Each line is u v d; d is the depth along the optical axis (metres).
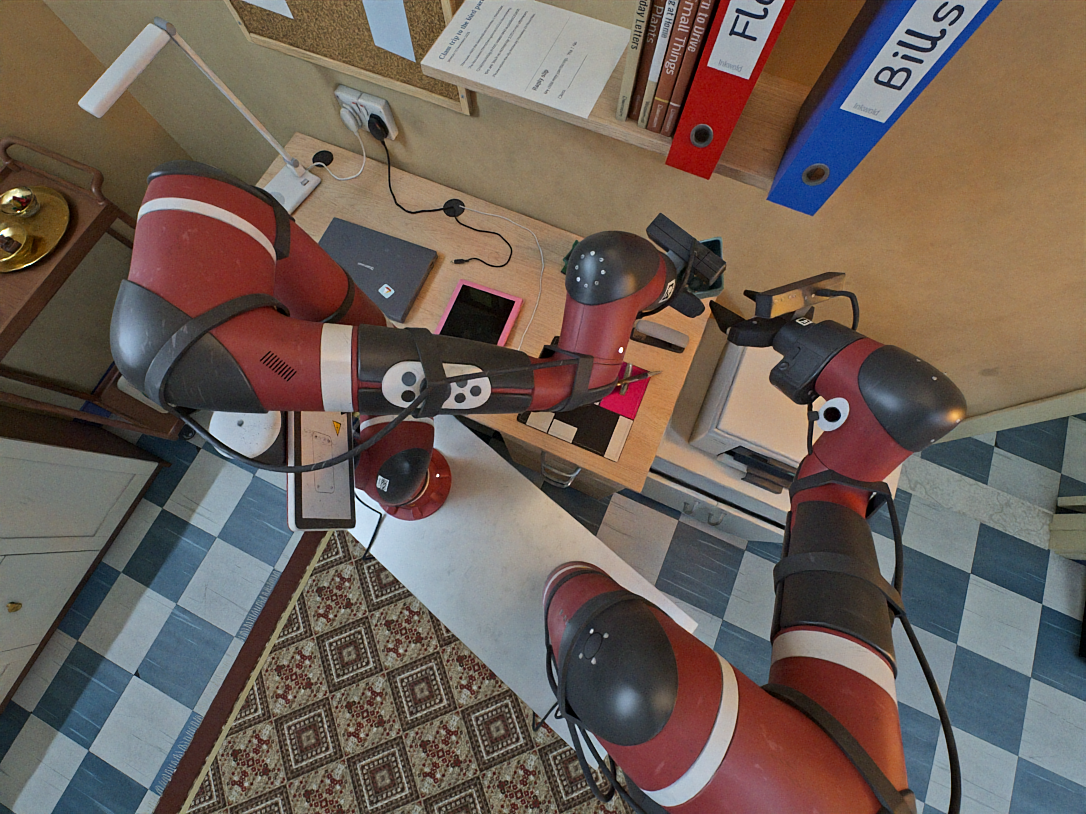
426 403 0.377
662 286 0.478
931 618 1.535
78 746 1.464
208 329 0.303
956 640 1.515
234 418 0.438
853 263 0.837
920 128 0.589
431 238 1.094
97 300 1.572
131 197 1.539
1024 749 1.425
